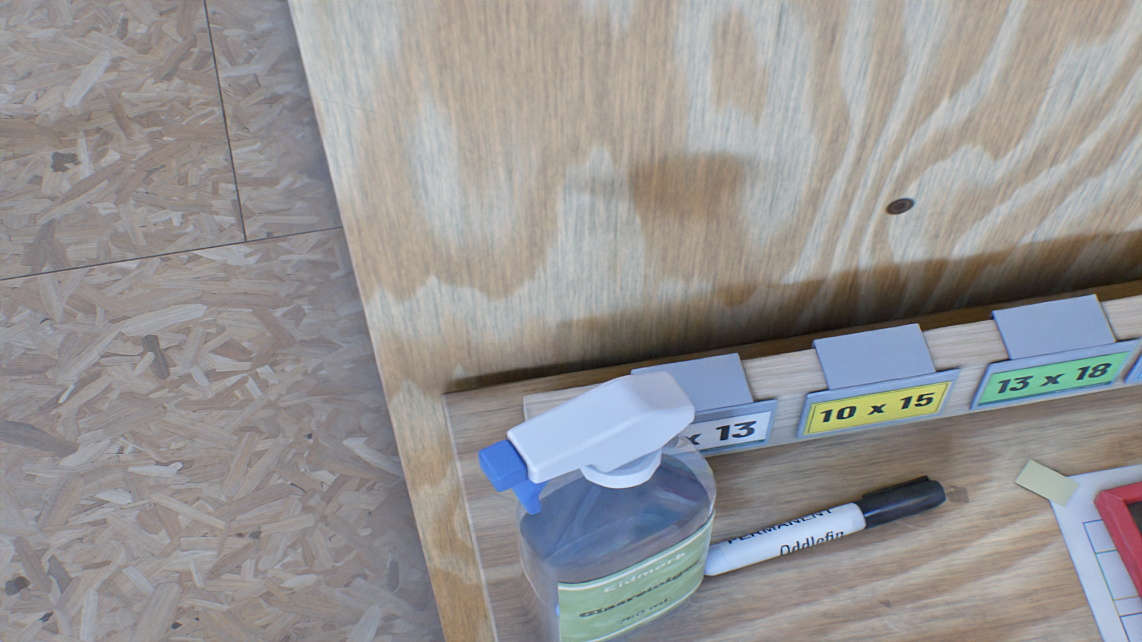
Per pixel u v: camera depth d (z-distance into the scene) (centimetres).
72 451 194.9
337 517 191.2
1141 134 98.7
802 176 96.2
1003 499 106.5
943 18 85.1
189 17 222.1
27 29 221.4
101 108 215.9
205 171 211.6
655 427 80.2
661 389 80.3
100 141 213.7
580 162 90.9
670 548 90.8
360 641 184.9
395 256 96.0
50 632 185.5
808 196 98.3
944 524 105.7
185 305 203.3
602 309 106.1
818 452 107.9
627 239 99.0
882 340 102.7
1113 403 109.3
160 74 218.2
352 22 77.3
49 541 190.1
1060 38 88.5
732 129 90.6
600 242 98.7
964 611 103.2
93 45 220.2
